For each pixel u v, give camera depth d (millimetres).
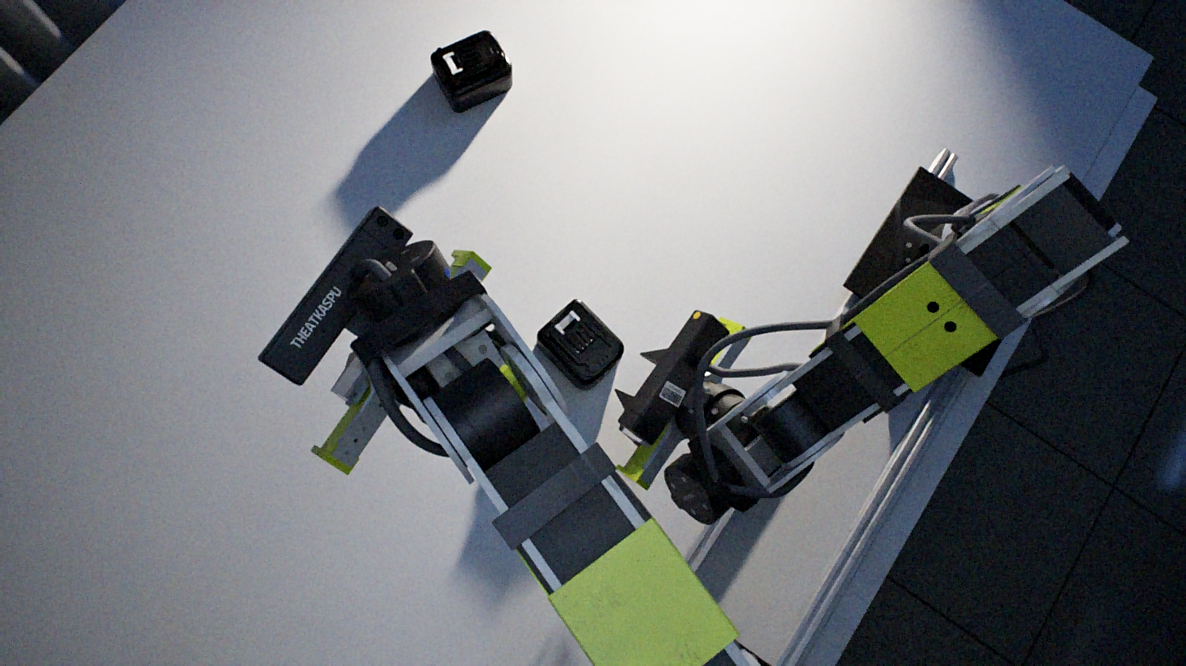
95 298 943
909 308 614
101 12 1123
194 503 899
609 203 1016
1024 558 1758
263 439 920
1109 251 541
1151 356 1888
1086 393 1856
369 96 1026
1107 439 1834
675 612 442
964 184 1057
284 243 974
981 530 1766
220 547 890
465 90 992
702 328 744
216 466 909
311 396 935
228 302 953
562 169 1022
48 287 942
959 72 1095
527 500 458
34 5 1020
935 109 1080
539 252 994
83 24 1166
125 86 1006
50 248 953
